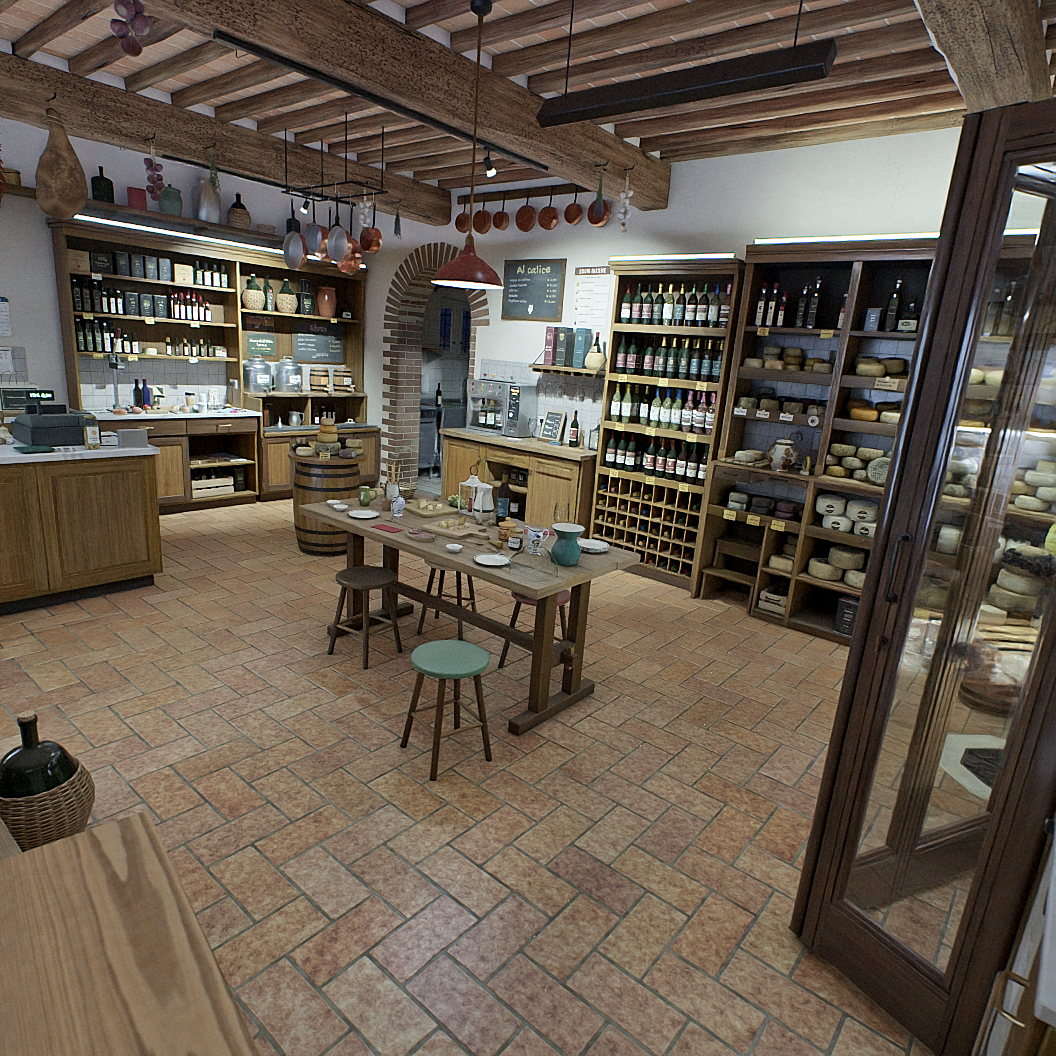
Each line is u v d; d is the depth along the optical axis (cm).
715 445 486.6
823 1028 180.1
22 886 94.7
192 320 627.9
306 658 362.8
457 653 278.8
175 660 349.4
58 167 403.9
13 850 162.4
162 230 577.4
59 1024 76.7
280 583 467.0
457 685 293.5
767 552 466.8
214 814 241.5
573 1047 170.2
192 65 382.3
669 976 191.9
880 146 419.8
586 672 371.3
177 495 610.4
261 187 667.4
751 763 298.1
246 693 323.1
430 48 327.0
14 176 505.6
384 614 414.5
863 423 420.0
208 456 654.1
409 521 356.9
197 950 87.1
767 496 496.1
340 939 195.5
